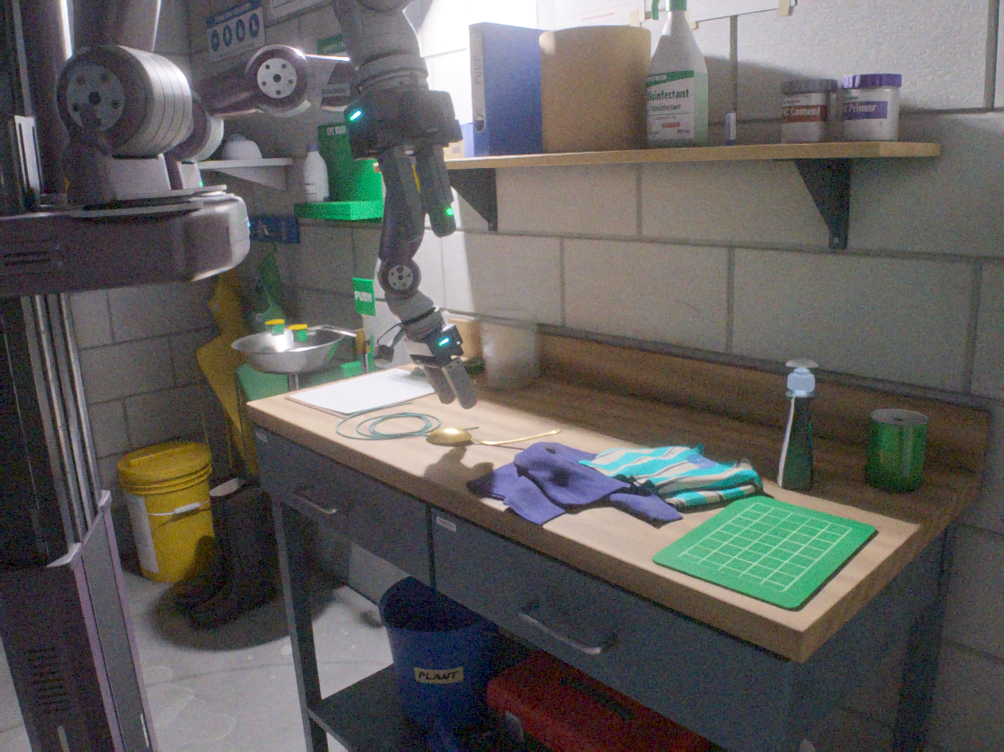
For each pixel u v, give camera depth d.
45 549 0.928
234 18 2.483
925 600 1.099
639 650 0.925
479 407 1.516
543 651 1.627
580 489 1.077
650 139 1.271
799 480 1.075
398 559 1.287
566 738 1.392
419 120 0.691
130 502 2.609
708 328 1.426
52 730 0.967
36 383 0.901
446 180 0.741
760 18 1.233
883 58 1.109
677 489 1.060
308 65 1.098
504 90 1.454
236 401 2.708
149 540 2.673
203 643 2.348
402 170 0.711
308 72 1.099
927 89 1.075
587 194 1.571
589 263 1.603
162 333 2.880
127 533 2.899
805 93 1.063
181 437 2.995
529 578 1.049
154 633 2.404
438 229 0.750
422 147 0.739
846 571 0.859
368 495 1.317
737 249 1.351
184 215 0.789
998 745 1.171
